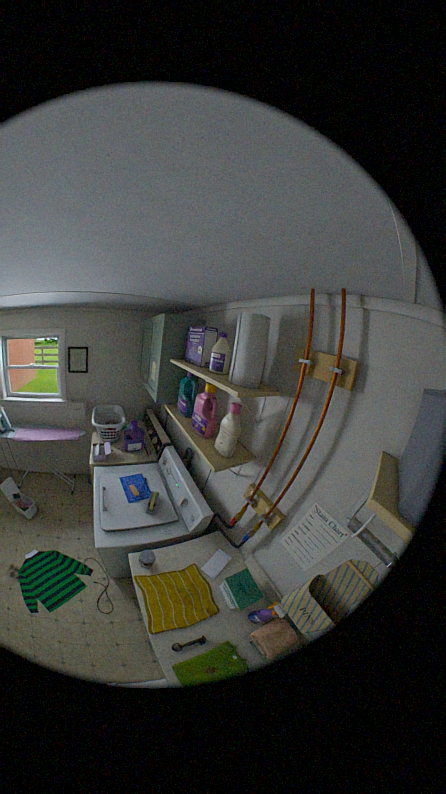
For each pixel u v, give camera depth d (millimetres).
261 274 417
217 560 581
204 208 199
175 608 334
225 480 889
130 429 1474
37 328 1504
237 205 167
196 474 1228
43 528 1214
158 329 1228
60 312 1528
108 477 1139
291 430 525
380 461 135
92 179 131
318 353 394
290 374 544
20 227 209
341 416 328
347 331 297
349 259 138
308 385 464
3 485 1212
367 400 239
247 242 274
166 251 405
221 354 748
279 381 598
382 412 184
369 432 220
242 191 130
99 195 174
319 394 418
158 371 1188
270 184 93
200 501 843
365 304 208
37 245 314
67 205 185
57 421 1855
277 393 587
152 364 1378
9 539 908
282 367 582
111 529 742
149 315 1779
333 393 363
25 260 388
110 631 360
